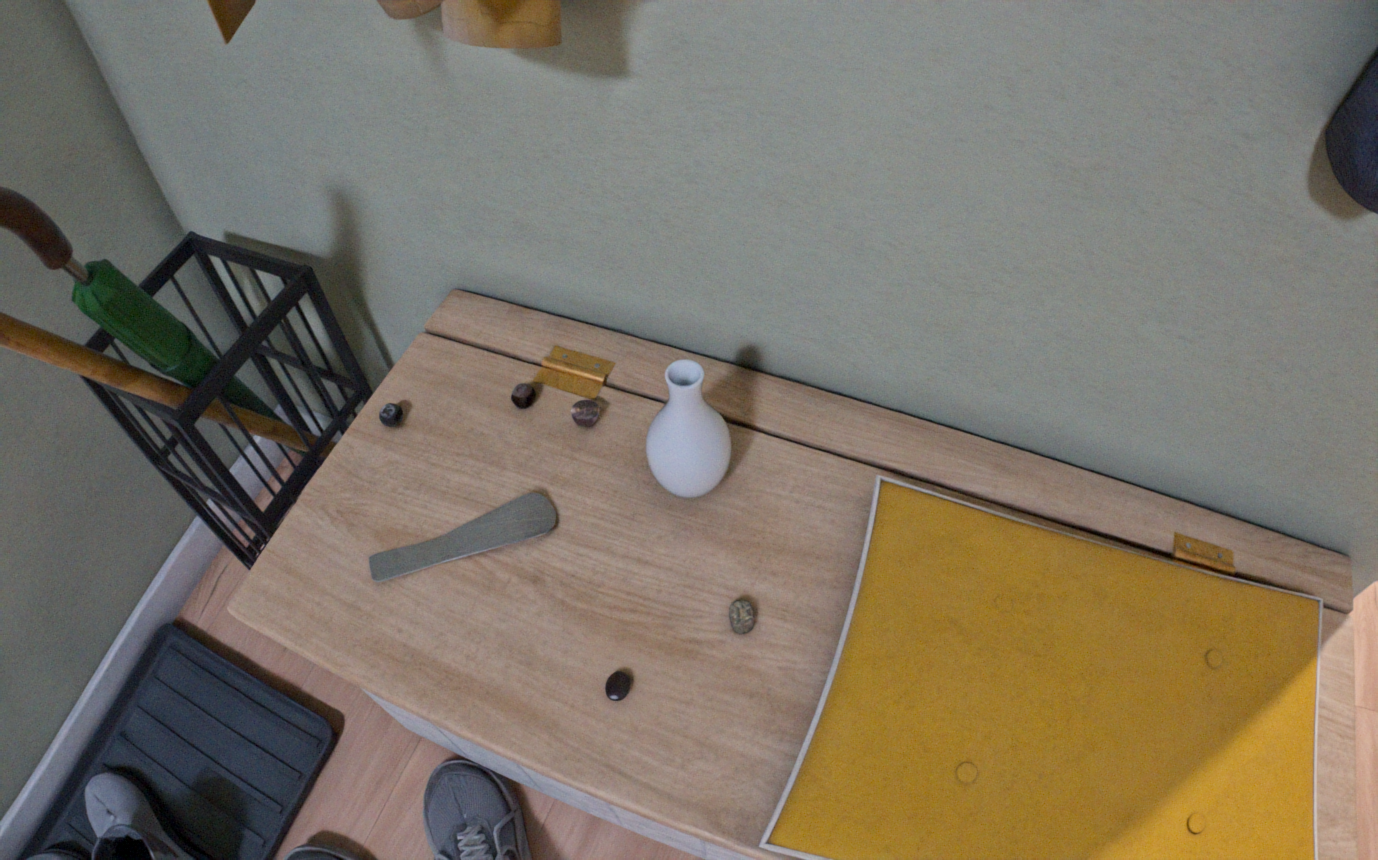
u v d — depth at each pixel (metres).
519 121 0.608
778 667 0.567
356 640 0.589
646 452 0.621
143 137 0.815
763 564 0.615
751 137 0.542
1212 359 0.514
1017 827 0.463
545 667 0.574
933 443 0.671
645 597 0.603
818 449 0.683
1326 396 0.484
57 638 0.888
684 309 0.709
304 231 0.840
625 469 0.670
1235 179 0.407
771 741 0.536
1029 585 0.564
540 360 0.743
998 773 0.488
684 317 0.717
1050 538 0.584
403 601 0.607
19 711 0.839
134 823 0.830
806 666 0.566
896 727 0.508
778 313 0.668
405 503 0.659
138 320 0.559
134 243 0.874
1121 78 0.398
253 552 1.097
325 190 0.768
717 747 0.535
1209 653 0.519
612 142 0.592
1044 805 0.467
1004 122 0.455
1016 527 0.593
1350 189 0.320
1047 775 0.479
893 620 0.550
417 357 0.751
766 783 0.519
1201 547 0.596
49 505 0.843
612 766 0.530
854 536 0.625
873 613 0.556
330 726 0.973
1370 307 0.417
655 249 0.665
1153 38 0.370
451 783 0.898
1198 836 0.444
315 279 0.793
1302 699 0.486
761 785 0.518
